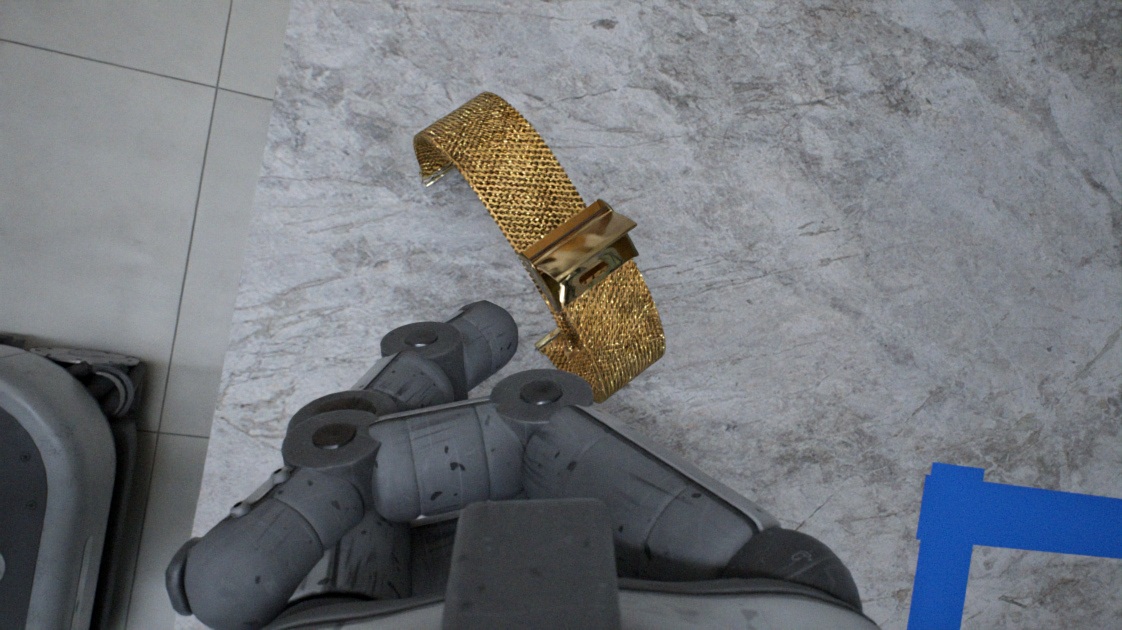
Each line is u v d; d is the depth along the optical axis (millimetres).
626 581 87
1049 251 345
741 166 301
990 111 334
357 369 263
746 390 304
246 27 999
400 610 84
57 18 940
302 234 256
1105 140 352
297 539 105
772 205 305
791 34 305
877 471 323
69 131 947
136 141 968
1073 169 347
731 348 302
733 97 299
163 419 986
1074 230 349
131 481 941
